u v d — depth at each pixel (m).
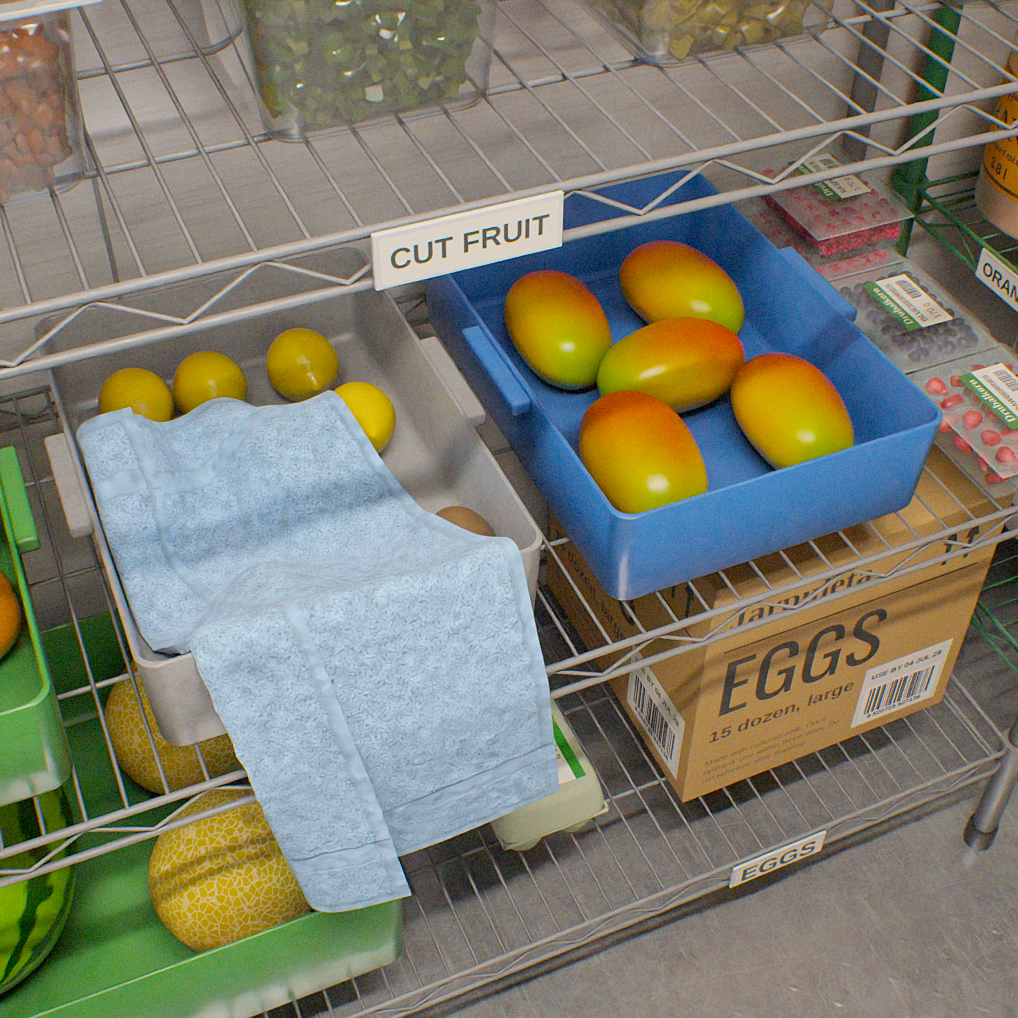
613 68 0.768
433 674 0.893
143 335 0.637
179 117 1.077
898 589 1.211
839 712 1.312
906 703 1.358
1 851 0.831
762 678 1.213
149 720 1.207
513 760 0.974
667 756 1.302
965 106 0.757
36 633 0.837
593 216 1.222
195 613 0.950
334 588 0.881
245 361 1.163
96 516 0.921
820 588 1.016
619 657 1.351
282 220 1.176
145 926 1.198
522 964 1.213
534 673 0.924
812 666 1.235
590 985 1.355
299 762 0.878
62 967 1.169
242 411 1.037
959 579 1.244
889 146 1.412
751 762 1.304
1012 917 1.411
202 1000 1.087
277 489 1.008
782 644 1.190
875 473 0.997
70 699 1.339
